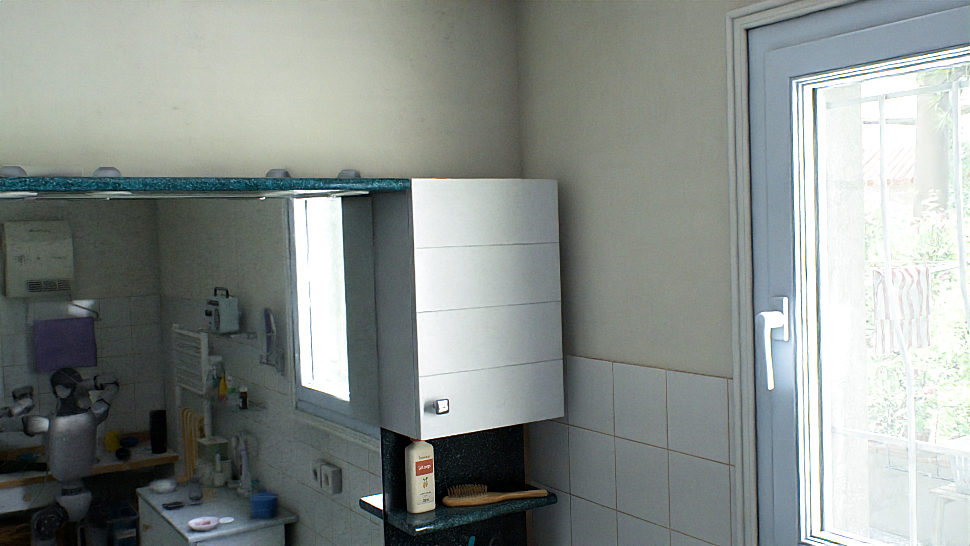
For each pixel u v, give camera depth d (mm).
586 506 1967
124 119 1650
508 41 2093
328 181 1657
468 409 1824
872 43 1323
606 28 1849
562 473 2032
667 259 1738
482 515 1887
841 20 1385
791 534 1487
